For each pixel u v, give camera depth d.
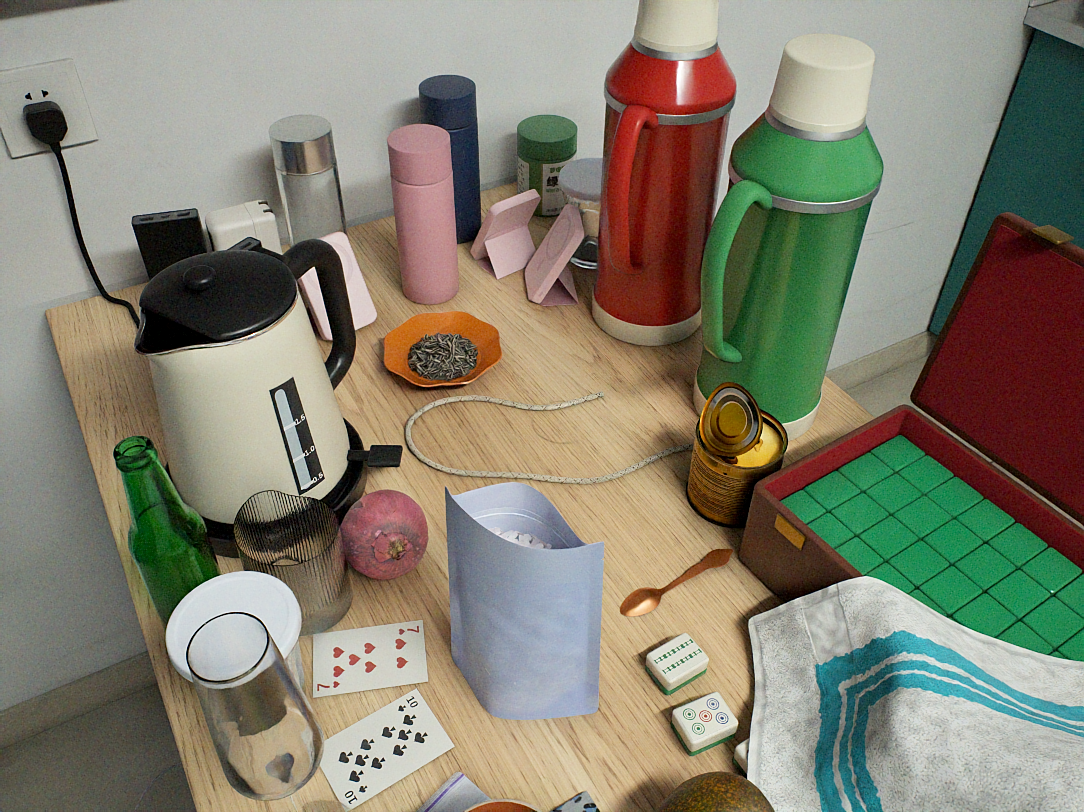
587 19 1.228
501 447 0.925
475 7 1.141
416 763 0.684
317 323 1.029
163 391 0.739
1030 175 1.783
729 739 0.700
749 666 0.748
